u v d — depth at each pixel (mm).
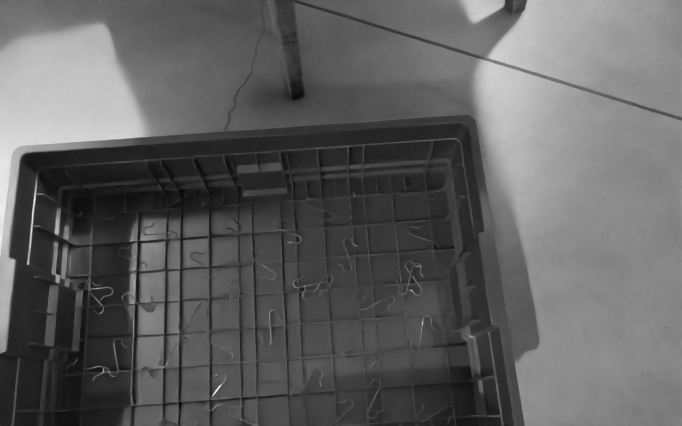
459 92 854
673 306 752
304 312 720
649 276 765
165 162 695
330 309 720
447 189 746
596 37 879
